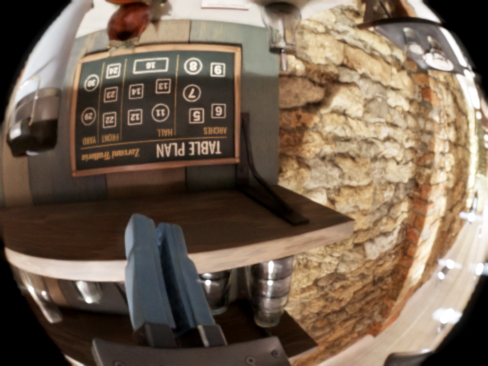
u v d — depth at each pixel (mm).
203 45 413
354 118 719
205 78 437
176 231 112
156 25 373
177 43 404
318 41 593
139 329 63
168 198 442
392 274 1114
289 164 629
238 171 510
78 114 348
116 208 373
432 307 1341
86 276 202
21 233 196
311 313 878
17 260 138
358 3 629
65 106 336
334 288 889
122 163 411
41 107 111
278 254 293
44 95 110
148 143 424
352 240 819
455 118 1417
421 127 911
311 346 412
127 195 435
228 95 463
